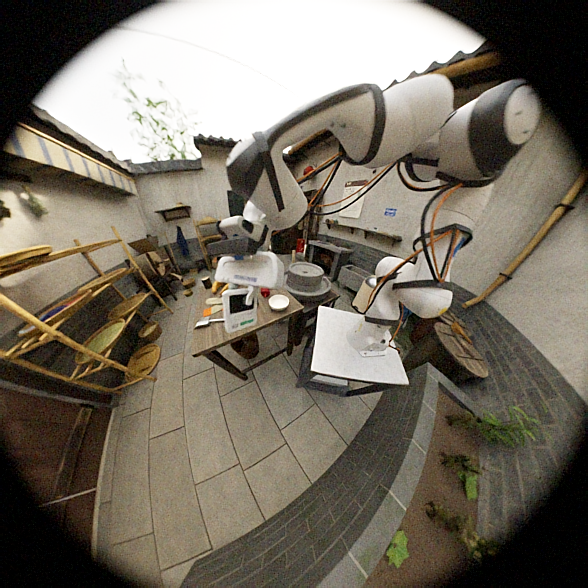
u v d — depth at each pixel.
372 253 1.707
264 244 0.224
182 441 0.358
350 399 0.699
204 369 0.811
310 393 0.756
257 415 0.605
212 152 1.218
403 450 0.197
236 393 0.709
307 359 0.866
